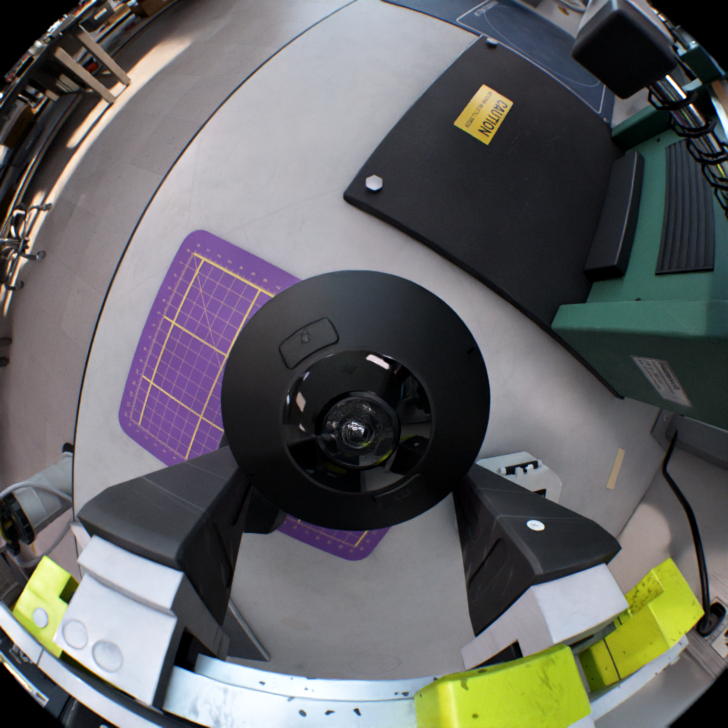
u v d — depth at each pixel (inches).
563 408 8.46
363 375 2.24
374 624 9.44
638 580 7.27
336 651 9.71
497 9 5.58
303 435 2.28
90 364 7.38
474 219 7.04
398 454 2.32
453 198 6.93
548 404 8.40
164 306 7.22
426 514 8.67
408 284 2.53
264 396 2.40
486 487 2.97
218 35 30.67
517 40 6.09
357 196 6.82
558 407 8.44
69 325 39.21
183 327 7.34
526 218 7.08
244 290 7.32
